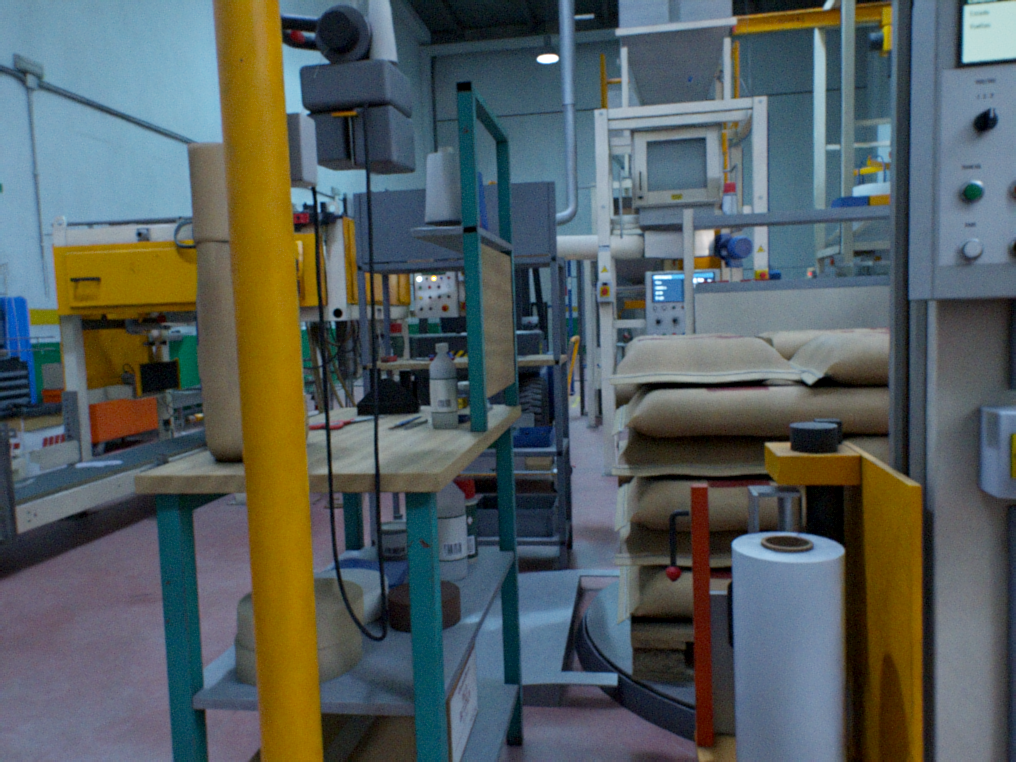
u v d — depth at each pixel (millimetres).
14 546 4203
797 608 1379
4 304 6670
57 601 3316
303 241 4660
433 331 21119
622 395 2687
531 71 21427
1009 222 1154
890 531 1409
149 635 2906
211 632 2908
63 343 5054
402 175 18842
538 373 6861
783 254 20870
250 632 1323
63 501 3993
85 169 7906
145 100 8912
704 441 2321
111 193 8285
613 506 4559
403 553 1985
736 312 3414
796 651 1385
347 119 1319
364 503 4866
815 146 9553
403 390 1927
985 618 1301
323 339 1167
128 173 8572
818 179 9548
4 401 6120
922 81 1198
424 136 20871
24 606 3274
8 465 3625
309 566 1013
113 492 4369
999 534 1286
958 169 1157
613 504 4607
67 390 5078
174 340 9334
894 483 1380
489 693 2005
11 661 2732
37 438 5753
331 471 1184
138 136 8765
